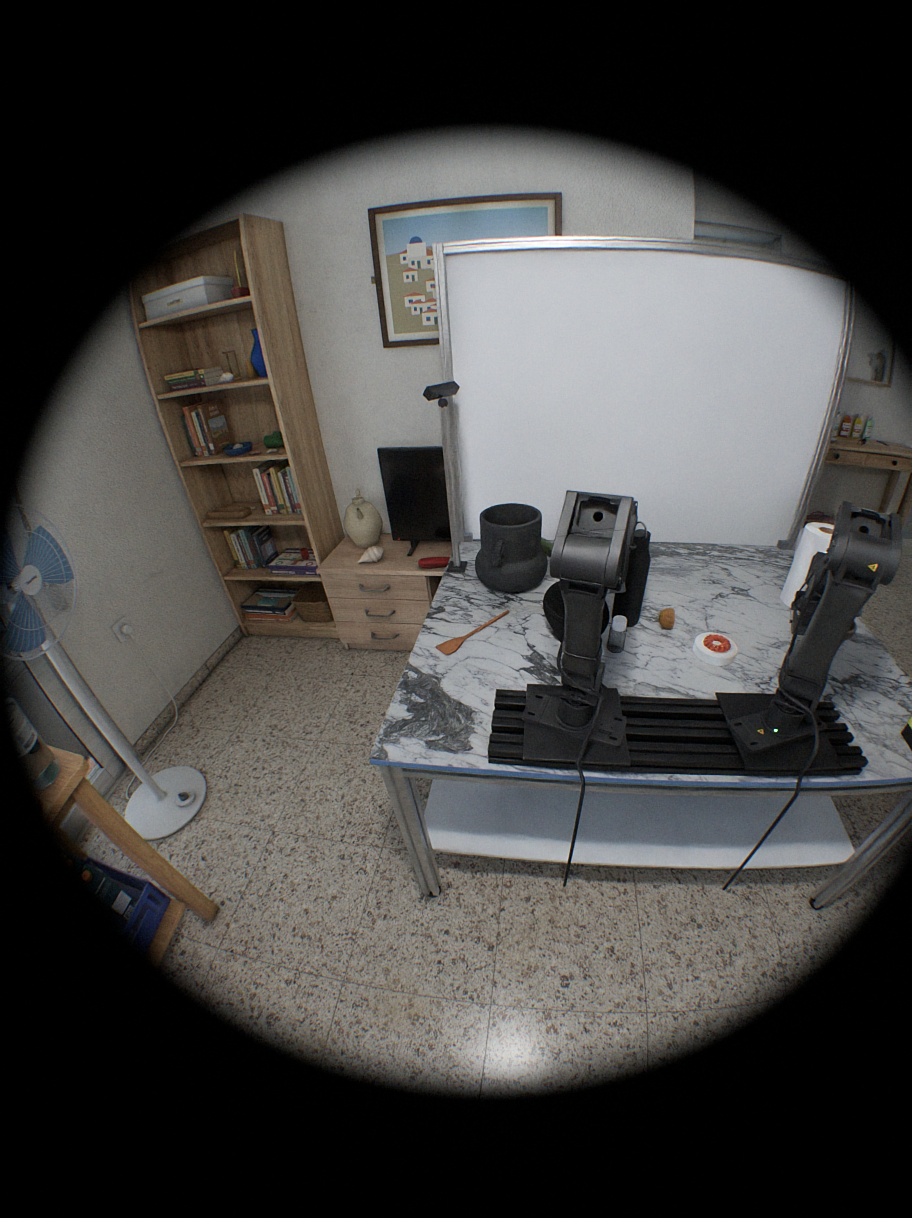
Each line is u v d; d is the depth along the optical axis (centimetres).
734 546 148.6
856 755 70.9
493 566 122.0
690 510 145.1
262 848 134.2
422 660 104.2
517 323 119.2
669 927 110.7
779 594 122.0
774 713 73.0
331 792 152.4
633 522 74.6
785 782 71.8
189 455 183.9
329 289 158.9
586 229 138.9
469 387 131.1
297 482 178.0
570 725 77.7
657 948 106.4
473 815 119.5
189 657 195.0
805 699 70.2
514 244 105.6
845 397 253.6
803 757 70.5
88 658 141.7
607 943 108.8
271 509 197.2
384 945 110.4
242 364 177.1
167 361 163.7
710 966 100.6
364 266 153.2
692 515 146.1
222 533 210.4
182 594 189.7
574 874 125.7
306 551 209.9
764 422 125.4
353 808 147.0
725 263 102.6
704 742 78.6
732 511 143.3
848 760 69.5
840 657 97.8
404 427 189.2
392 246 147.8
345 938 111.8
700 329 113.6
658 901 117.0
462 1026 93.5
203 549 202.2
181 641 189.8
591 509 58.4
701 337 114.8
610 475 141.8
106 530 147.8
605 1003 96.2
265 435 195.5
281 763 163.3
